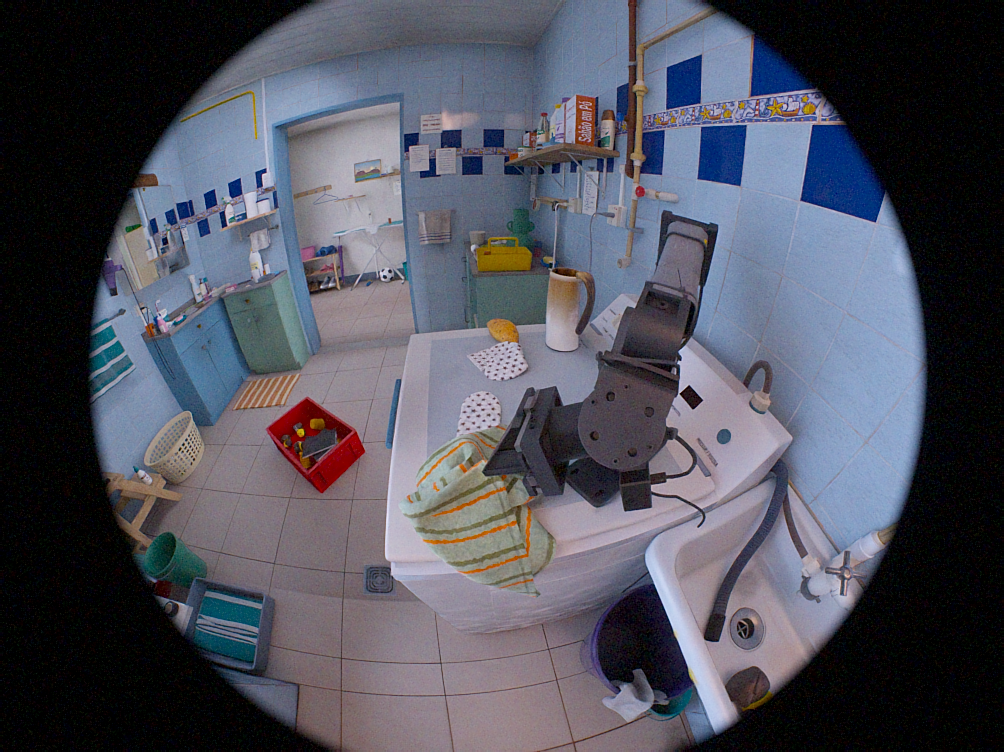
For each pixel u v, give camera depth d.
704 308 0.633
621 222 0.912
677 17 0.328
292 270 1.934
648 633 0.714
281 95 1.098
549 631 0.831
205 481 1.155
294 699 0.446
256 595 0.740
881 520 0.180
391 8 0.714
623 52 0.576
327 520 1.168
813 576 0.223
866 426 0.230
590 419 0.198
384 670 0.646
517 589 0.322
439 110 1.511
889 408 0.193
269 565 0.890
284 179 1.565
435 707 0.554
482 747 0.440
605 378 0.197
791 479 0.379
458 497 0.343
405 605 0.894
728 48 0.272
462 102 1.503
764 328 0.454
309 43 0.811
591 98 0.724
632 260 0.928
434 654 0.734
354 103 1.326
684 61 0.392
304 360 2.269
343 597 0.870
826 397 0.312
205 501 1.047
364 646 0.712
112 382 0.735
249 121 1.121
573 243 1.400
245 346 1.900
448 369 0.621
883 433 0.200
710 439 0.434
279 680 0.497
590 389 0.572
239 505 1.103
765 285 0.432
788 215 0.331
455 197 1.932
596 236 1.152
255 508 1.119
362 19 0.748
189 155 1.053
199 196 1.279
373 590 0.926
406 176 1.764
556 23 0.882
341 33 0.820
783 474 0.361
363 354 2.405
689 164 0.546
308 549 1.017
